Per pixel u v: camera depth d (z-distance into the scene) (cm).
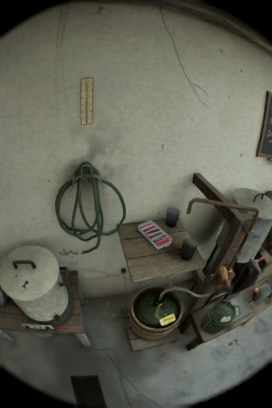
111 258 140.5
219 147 109.5
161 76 79.7
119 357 117.9
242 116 100.1
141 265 96.5
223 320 92.5
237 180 128.5
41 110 75.8
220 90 88.3
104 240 128.8
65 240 121.2
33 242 115.9
